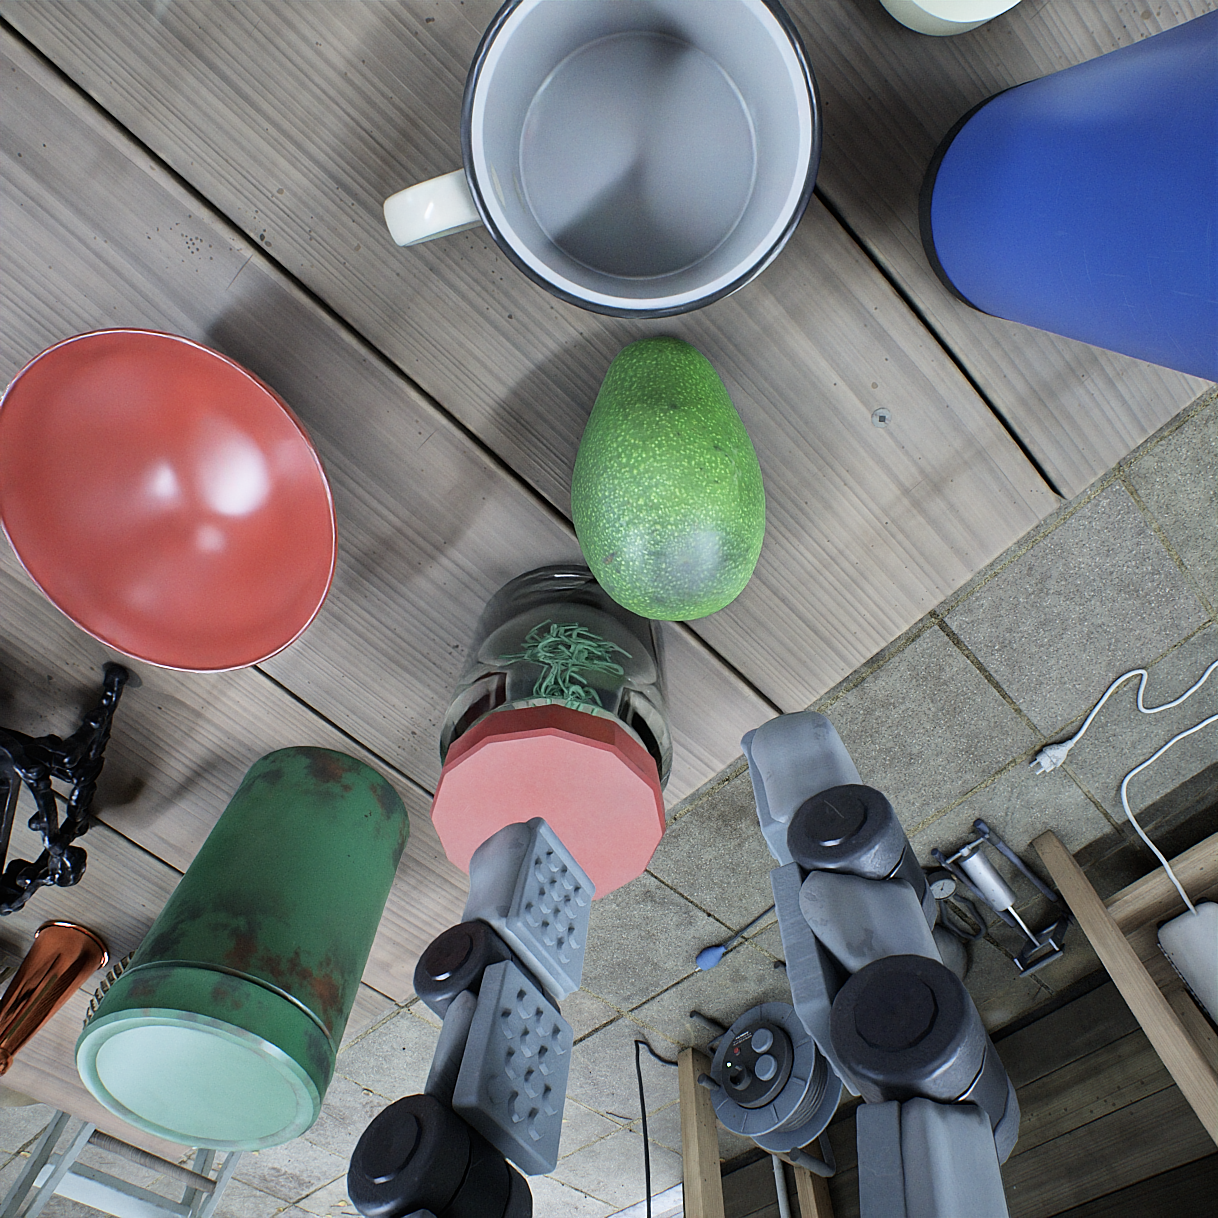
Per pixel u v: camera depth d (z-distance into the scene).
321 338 0.280
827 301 0.273
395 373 0.287
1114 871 1.497
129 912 0.423
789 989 1.656
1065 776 1.382
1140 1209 1.318
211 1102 0.260
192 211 0.259
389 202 0.201
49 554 0.259
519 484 0.306
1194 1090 0.997
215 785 0.377
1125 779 1.376
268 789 0.338
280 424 0.260
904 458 0.299
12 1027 0.381
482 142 0.185
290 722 0.359
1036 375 0.283
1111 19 0.230
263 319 0.276
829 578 0.323
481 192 0.188
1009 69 0.237
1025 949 1.416
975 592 1.213
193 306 0.274
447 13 0.232
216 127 0.247
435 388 0.289
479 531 0.314
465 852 0.244
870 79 0.239
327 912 0.297
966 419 0.291
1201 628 1.238
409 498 0.308
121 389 0.252
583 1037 1.740
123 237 0.262
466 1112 0.081
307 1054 0.255
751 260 0.197
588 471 0.244
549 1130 0.089
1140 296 0.148
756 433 0.296
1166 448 1.098
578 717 0.232
